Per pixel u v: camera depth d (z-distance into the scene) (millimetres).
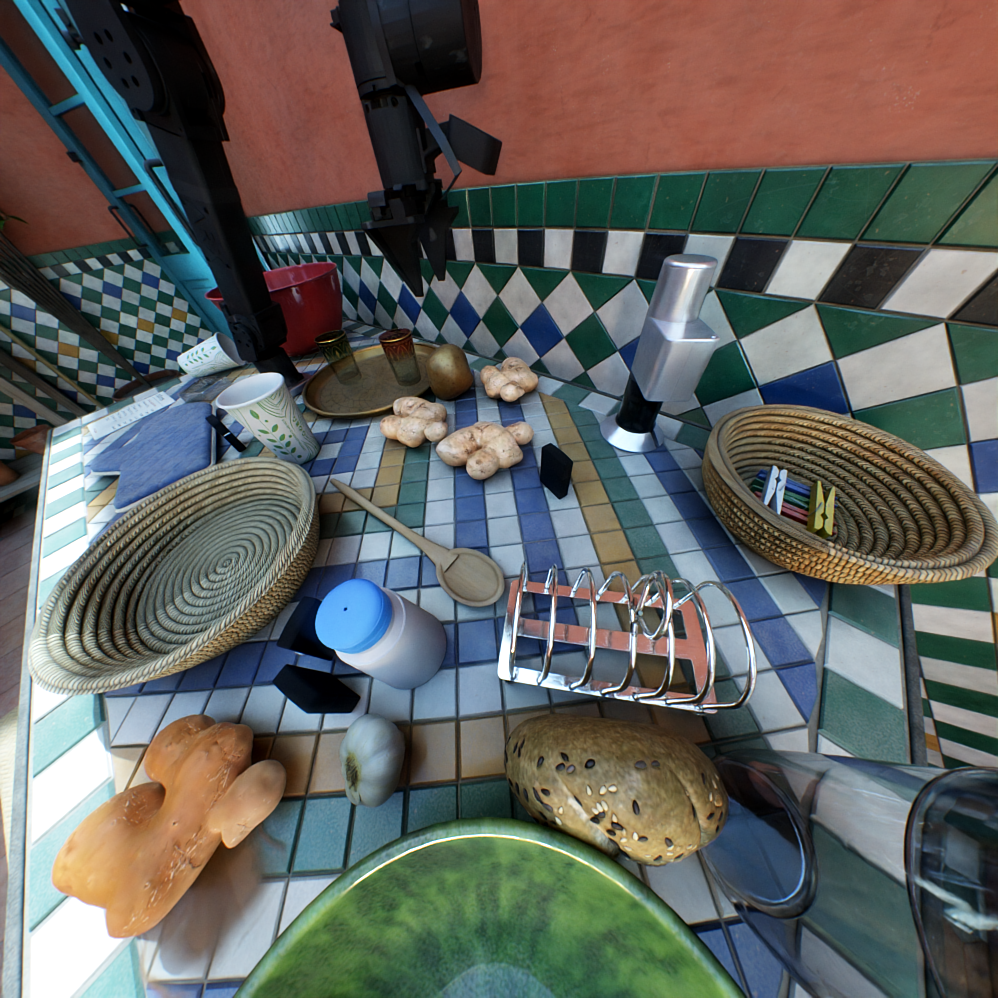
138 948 134
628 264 353
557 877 104
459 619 241
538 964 112
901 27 169
